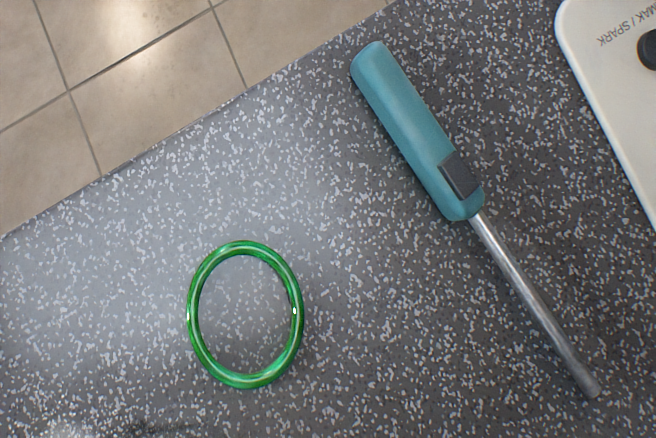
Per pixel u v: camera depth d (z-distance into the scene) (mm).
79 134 1337
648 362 401
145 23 1373
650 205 409
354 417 397
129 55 1363
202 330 406
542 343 403
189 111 1342
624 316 405
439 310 407
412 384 400
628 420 395
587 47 425
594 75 422
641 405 397
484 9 437
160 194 420
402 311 407
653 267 409
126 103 1346
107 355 404
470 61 432
